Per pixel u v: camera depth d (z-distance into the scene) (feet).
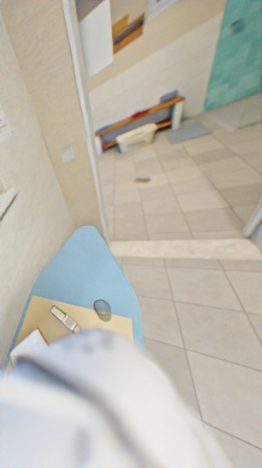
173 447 0.183
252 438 2.013
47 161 3.217
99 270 1.792
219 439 2.107
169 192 5.620
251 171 4.689
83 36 2.366
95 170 3.158
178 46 7.384
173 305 3.329
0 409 0.198
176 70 7.898
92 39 2.354
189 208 4.786
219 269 3.395
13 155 2.212
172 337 2.998
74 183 3.567
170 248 4.203
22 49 2.300
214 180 5.081
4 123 2.055
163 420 0.194
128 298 1.449
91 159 3.034
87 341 0.304
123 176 7.769
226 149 5.800
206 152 6.190
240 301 2.914
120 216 5.918
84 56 2.508
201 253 3.774
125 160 8.836
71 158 3.152
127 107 9.577
